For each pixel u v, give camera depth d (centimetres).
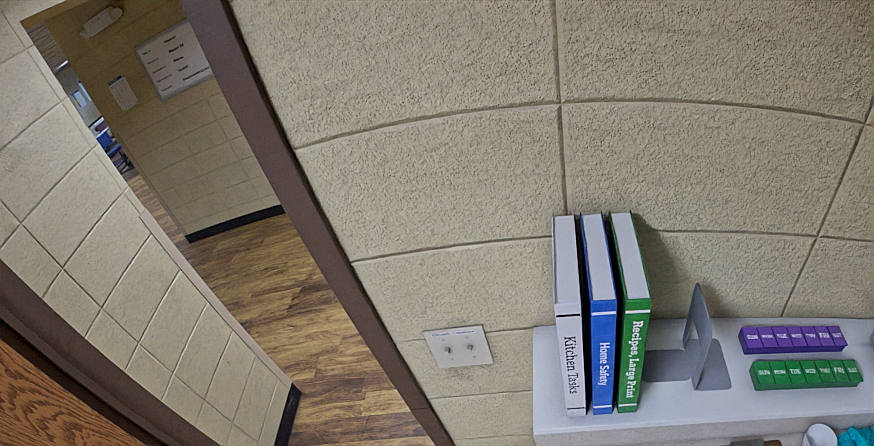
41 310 59.2
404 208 53.5
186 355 135.7
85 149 71.3
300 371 229.1
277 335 243.3
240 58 29.2
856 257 66.4
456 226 57.6
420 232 57.6
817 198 56.1
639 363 58.5
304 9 27.7
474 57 37.1
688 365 74.3
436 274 65.2
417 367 85.8
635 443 120.6
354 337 239.6
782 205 57.5
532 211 57.0
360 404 217.7
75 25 106.9
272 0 25.6
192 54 169.3
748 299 75.8
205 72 184.9
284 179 44.3
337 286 62.5
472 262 64.0
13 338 51.8
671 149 49.6
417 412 98.8
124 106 176.1
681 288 72.8
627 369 59.5
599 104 43.7
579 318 49.8
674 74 40.6
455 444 117.0
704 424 113.8
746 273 70.1
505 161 49.5
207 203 280.1
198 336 142.1
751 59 38.5
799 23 34.0
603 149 49.3
